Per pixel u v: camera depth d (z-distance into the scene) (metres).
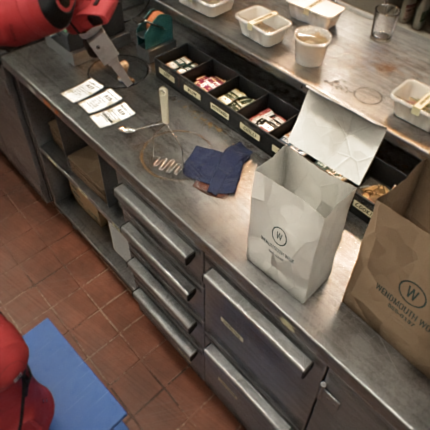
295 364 1.036
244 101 1.522
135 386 1.852
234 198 1.270
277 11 1.696
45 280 2.175
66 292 2.134
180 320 1.481
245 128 1.414
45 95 1.572
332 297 1.066
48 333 1.180
